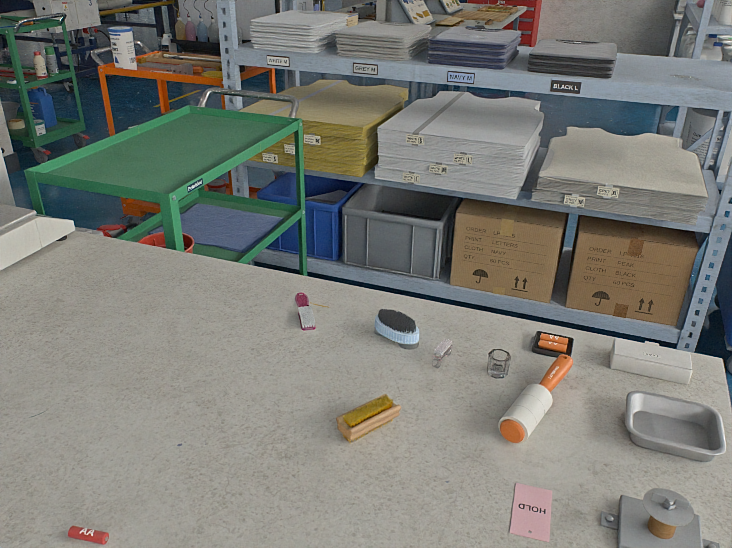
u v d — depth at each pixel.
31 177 1.832
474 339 1.242
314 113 2.663
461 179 2.452
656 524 0.827
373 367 1.160
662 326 2.533
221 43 2.647
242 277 1.443
